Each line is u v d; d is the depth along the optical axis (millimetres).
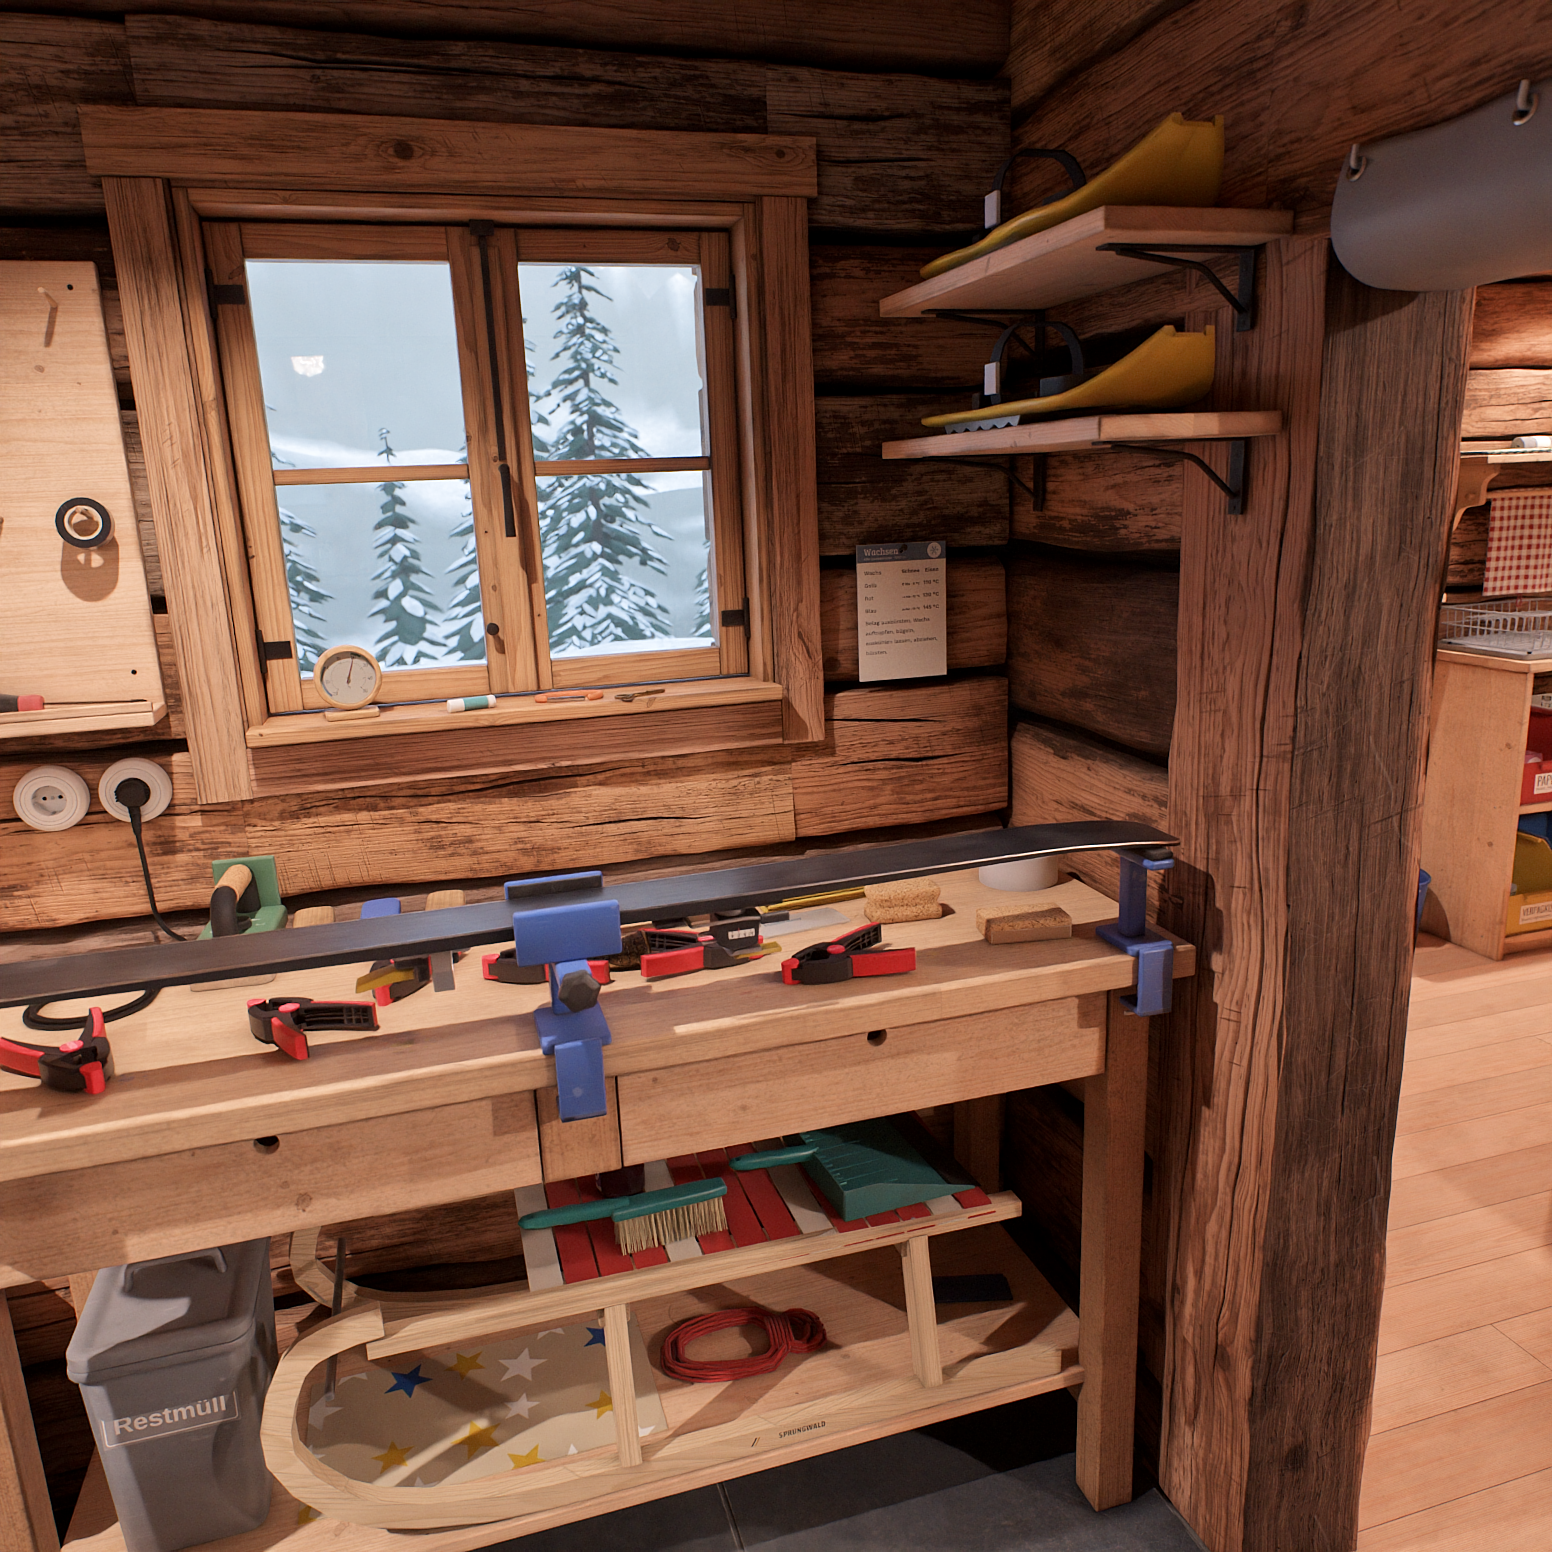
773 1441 1595
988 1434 1884
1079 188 1341
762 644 1821
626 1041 1308
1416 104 1088
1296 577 1306
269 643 1682
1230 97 1323
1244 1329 1531
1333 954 1411
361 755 1670
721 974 1477
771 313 1706
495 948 1592
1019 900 1693
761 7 1638
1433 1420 1876
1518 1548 1650
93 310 1462
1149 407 1421
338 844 1706
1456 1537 1671
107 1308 1468
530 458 1732
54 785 1562
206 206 1504
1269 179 1275
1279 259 1278
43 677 1531
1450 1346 2031
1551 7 957
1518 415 3679
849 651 1877
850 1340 1798
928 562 1862
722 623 1865
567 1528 1744
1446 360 1279
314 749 1650
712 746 1817
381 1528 1501
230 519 1573
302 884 1705
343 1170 1302
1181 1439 1703
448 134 1537
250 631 1617
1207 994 1540
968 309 1698
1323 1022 1428
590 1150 1382
